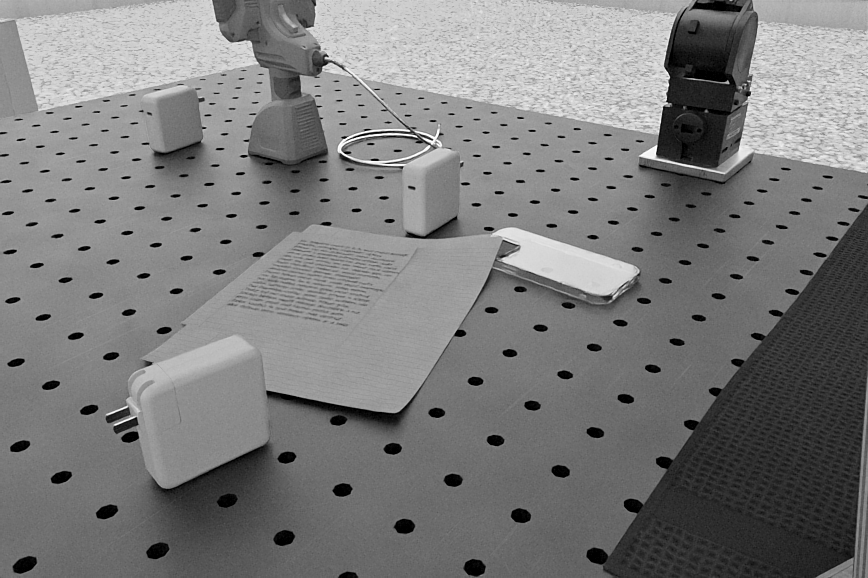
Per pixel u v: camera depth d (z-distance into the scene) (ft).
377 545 1.483
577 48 18.986
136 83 15.683
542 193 3.124
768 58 17.840
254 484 1.631
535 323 2.216
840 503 1.578
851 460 1.693
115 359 2.050
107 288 2.399
